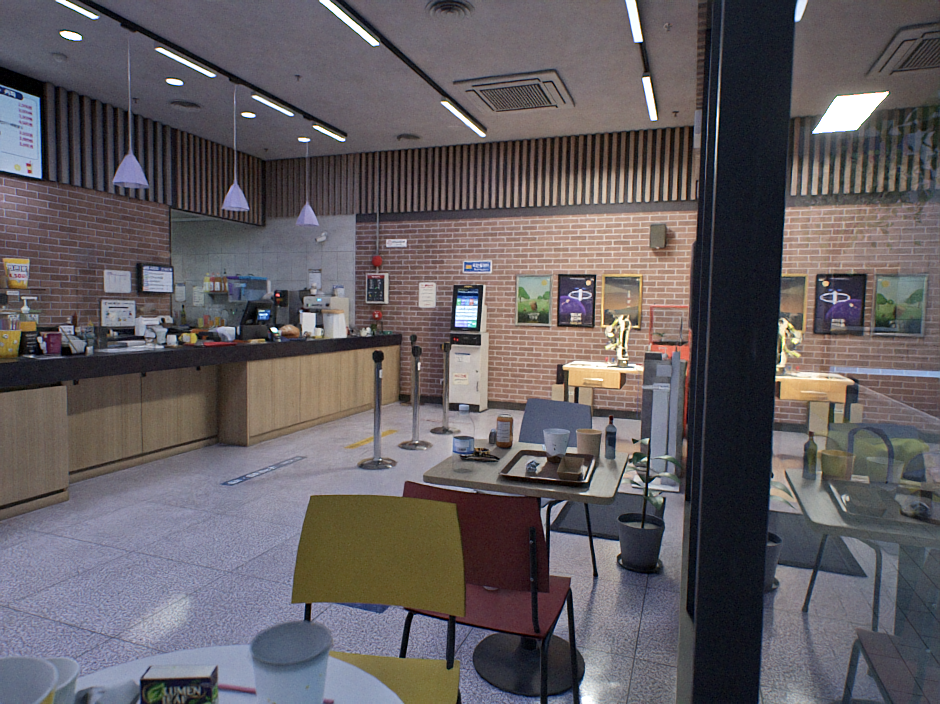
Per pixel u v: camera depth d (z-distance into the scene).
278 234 8.643
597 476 1.948
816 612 0.282
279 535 3.295
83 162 6.083
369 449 5.325
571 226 7.178
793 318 0.381
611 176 6.947
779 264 0.455
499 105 5.965
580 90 5.643
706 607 0.785
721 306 0.759
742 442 0.692
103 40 4.763
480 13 4.211
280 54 4.964
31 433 3.569
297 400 5.985
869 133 0.228
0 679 0.605
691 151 6.671
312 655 0.754
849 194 0.254
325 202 8.296
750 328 0.657
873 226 0.218
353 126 6.908
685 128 6.643
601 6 4.081
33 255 5.673
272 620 2.406
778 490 0.411
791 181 0.414
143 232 6.791
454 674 1.309
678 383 4.281
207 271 9.129
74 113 5.938
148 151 6.755
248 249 8.841
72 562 2.904
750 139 0.737
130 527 3.370
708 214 1.830
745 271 0.747
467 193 7.611
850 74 0.262
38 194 5.692
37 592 2.599
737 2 0.734
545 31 4.463
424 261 7.869
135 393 4.603
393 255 8.021
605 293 7.075
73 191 6.014
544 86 5.465
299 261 8.543
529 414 3.027
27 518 3.478
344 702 0.812
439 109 6.260
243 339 5.603
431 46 4.757
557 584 1.757
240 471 4.543
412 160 7.850
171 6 4.196
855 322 0.236
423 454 5.181
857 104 0.248
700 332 1.856
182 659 0.903
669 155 6.753
